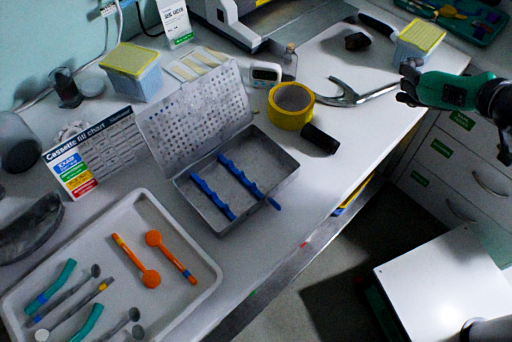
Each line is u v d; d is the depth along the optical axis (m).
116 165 0.652
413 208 1.576
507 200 1.066
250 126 0.686
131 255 0.560
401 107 0.748
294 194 0.633
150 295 0.533
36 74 0.776
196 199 0.631
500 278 1.087
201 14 0.887
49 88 0.818
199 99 0.588
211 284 0.542
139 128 0.538
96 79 0.804
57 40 0.762
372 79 0.800
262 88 0.785
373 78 0.802
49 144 0.715
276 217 0.609
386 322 1.151
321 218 0.607
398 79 0.800
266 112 0.744
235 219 0.572
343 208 1.298
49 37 0.742
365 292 1.263
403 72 0.594
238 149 0.690
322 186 0.641
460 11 0.978
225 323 1.087
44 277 0.548
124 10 0.845
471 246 1.158
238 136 0.679
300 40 0.809
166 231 0.594
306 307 1.355
